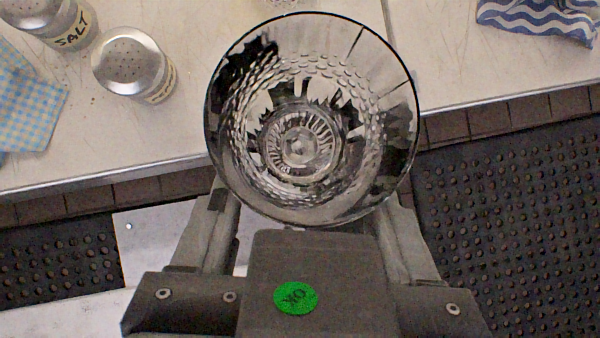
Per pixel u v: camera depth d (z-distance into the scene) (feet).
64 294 4.520
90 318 1.759
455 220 4.866
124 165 1.661
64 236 4.502
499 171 4.933
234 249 0.588
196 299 0.361
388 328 0.259
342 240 0.333
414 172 4.808
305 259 0.309
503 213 4.913
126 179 3.583
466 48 1.765
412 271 0.459
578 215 4.993
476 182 4.874
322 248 0.322
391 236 0.518
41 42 1.621
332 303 0.273
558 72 1.802
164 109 1.668
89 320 1.759
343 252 0.320
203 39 1.673
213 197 0.557
